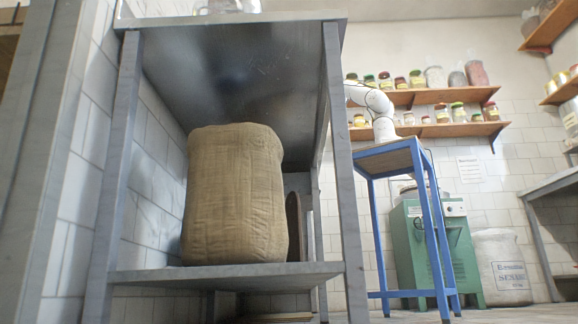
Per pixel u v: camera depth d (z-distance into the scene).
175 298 1.349
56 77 0.739
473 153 3.090
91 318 0.706
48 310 0.660
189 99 1.298
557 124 3.174
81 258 0.769
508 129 3.165
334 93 0.876
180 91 1.246
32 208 0.641
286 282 1.141
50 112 0.710
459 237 2.335
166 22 0.950
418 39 3.524
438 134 3.064
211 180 0.905
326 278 0.979
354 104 3.197
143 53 0.973
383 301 1.883
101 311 0.711
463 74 3.164
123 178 0.825
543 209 2.909
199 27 0.956
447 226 2.202
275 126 1.534
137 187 1.061
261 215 0.890
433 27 3.572
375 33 3.558
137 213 1.054
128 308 0.972
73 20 0.791
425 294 1.432
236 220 0.850
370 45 3.508
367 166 1.981
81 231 0.773
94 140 0.840
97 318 0.706
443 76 3.150
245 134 0.945
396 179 2.781
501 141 3.127
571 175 2.405
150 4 1.229
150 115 1.185
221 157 0.927
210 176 0.911
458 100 3.203
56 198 0.691
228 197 0.875
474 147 3.109
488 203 2.933
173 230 1.361
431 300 2.682
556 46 3.263
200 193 0.900
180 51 1.045
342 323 1.637
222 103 1.335
